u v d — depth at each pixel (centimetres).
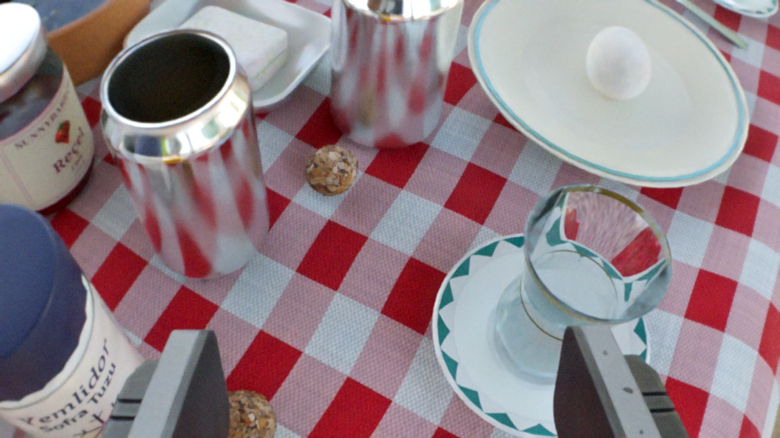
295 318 33.0
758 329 35.2
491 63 39.6
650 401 10.0
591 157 37.4
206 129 23.5
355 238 35.3
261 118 37.9
